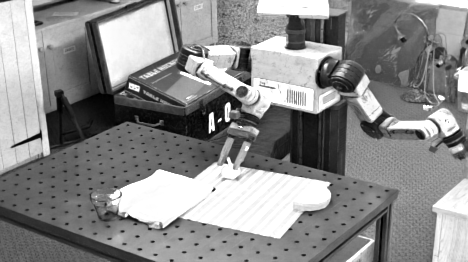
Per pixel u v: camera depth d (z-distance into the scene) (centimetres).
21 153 457.8
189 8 609.9
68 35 523.6
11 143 450.4
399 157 465.6
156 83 463.8
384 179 440.9
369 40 575.1
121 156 285.2
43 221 244.4
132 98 465.3
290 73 288.8
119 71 484.5
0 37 427.1
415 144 481.3
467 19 534.5
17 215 250.2
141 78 464.2
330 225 240.1
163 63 484.7
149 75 469.2
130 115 470.0
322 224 240.7
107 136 301.0
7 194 260.4
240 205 251.8
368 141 486.2
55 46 517.3
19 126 451.9
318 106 289.0
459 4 541.3
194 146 292.0
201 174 271.5
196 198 251.9
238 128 267.5
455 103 539.3
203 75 272.6
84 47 537.0
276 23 624.8
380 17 566.8
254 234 236.1
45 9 543.0
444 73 548.7
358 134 495.7
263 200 254.5
